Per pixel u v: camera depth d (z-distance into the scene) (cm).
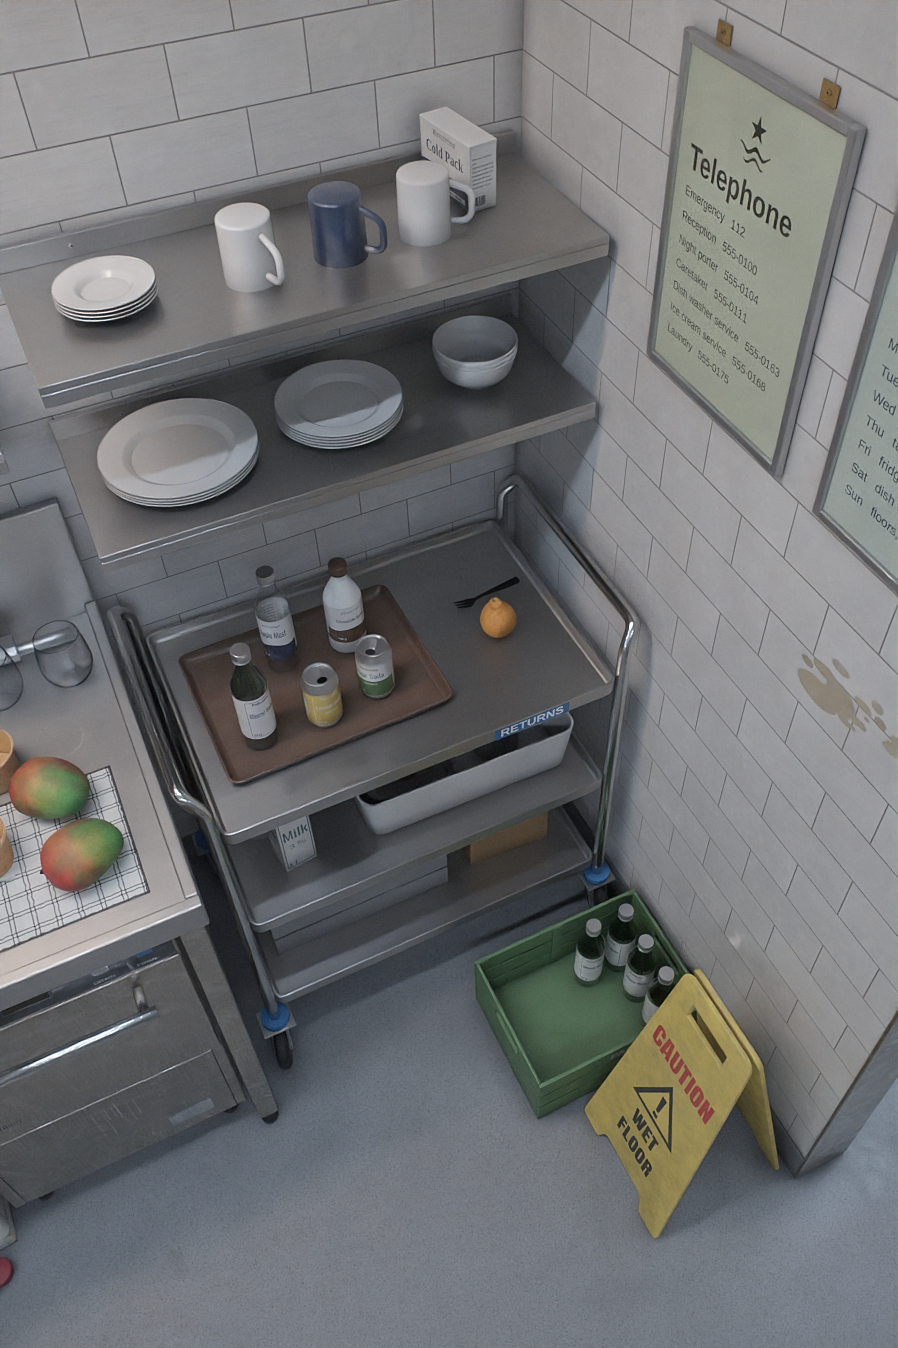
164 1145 228.2
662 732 208.6
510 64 171.9
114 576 204.6
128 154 156.0
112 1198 221.6
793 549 149.7
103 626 198.9
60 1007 172.6
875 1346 202.3
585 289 178.4
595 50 153.1
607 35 149.3
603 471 194.5
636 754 223.7
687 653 188.4
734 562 164.7
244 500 169.0
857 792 155.3
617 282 168.5
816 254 125.1
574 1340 203.8
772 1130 203.0
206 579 214.8
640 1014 244.1
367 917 239.7
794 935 187.2
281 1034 233.1
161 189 161.2
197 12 147.7
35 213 155.8
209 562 212.3
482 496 233.0
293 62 157.4
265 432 180.2
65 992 170.7
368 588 218.3
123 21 144.6
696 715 193.2
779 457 143.4
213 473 168.4
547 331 196.2
